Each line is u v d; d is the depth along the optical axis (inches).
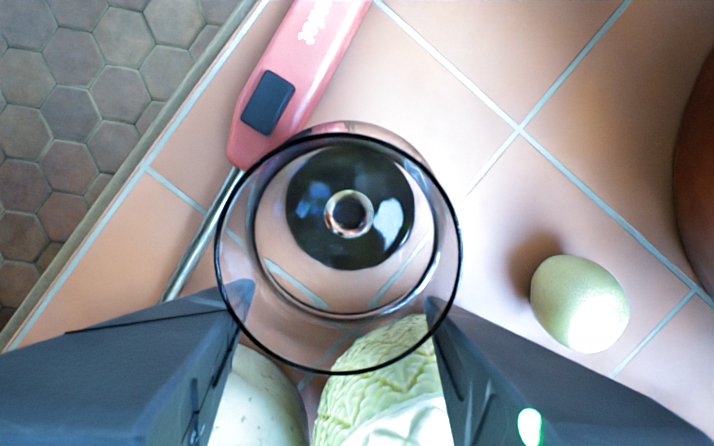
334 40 6.55
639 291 8.25
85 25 38.78
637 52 7.48
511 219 7.92
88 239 7.73
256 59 7.29
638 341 8.43
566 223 7.97
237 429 5.62
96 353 2.01
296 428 6.61
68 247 8.06
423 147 7.64
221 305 2.98
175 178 7.59
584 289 6.30
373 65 7.37
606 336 6.32
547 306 6.80
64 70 39.41
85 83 39.66
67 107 39.98
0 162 40.76
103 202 7.93
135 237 7.75
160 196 7.64
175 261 7.85
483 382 2.55
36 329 7.99
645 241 8.08
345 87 7.42
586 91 7.56
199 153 7.53
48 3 38.55
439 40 7.33
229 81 7.34
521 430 2.04
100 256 7.79
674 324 8.40
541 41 7.39
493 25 7.32
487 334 3.10
